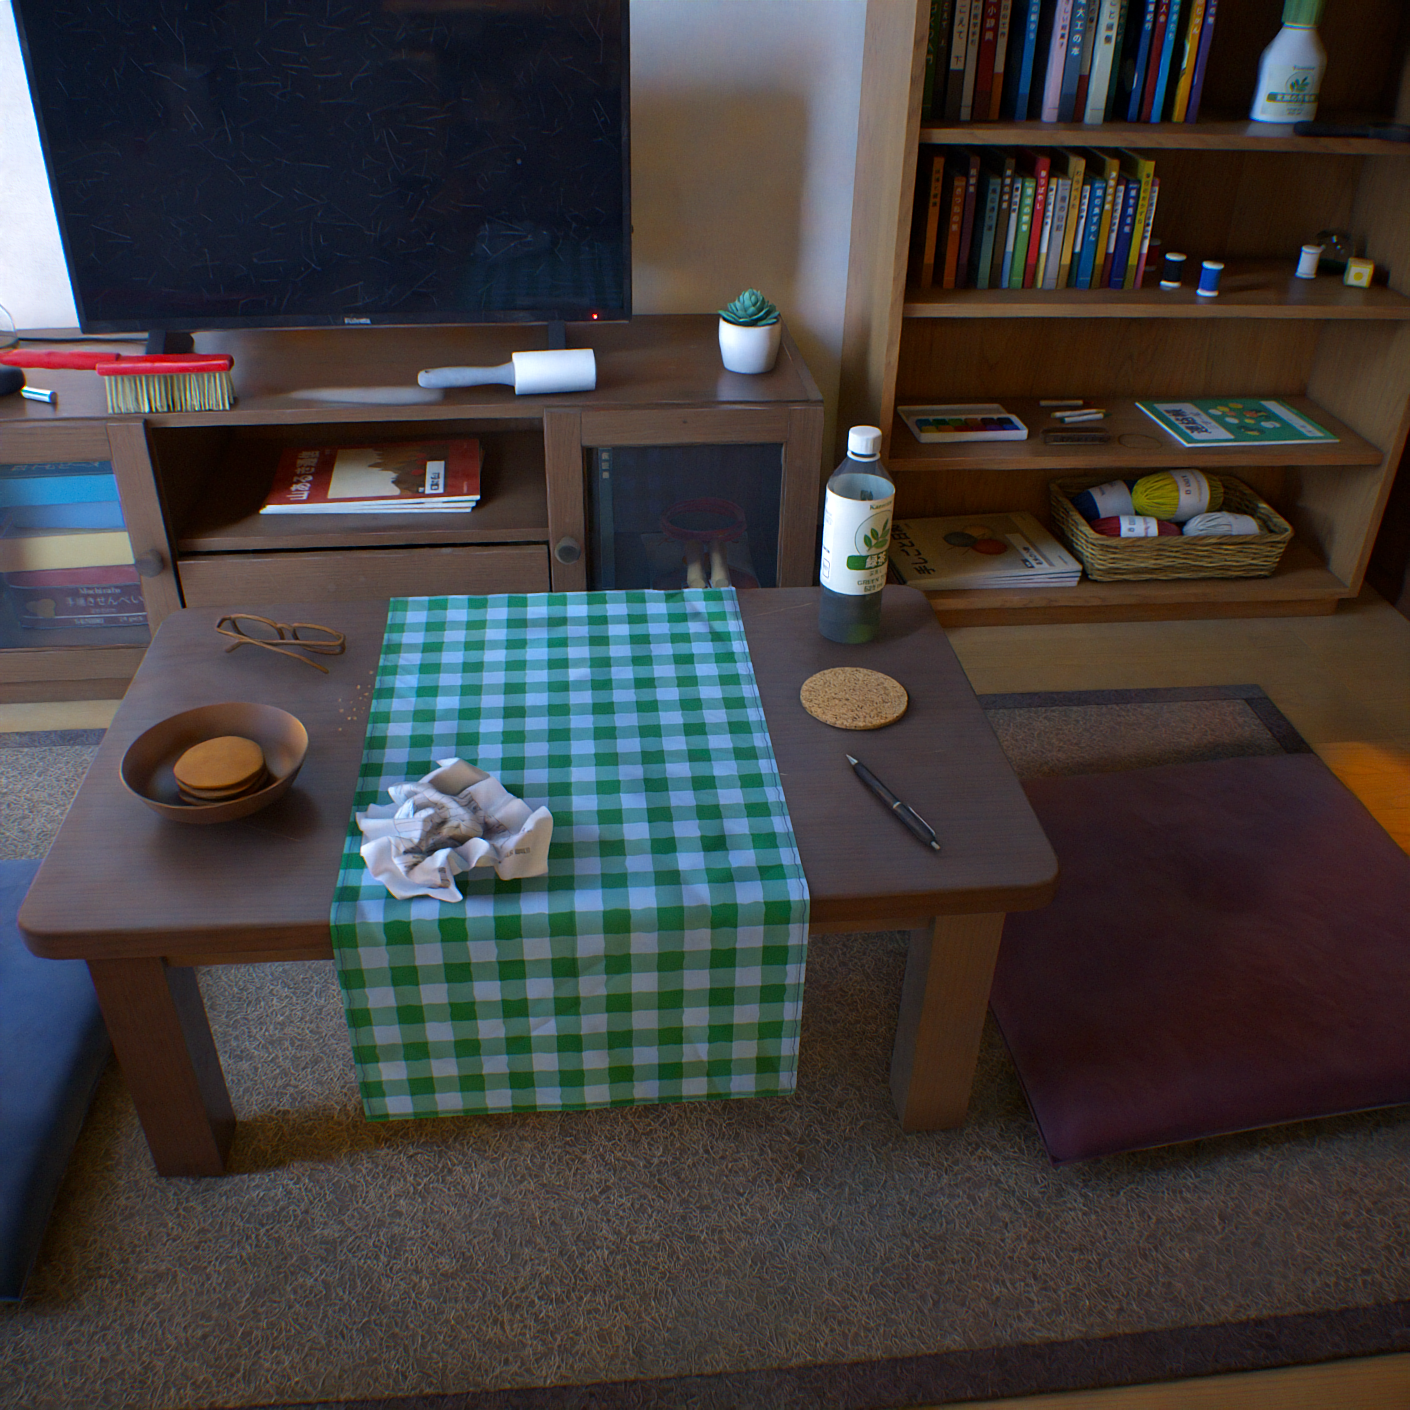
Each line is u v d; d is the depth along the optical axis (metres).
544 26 1.547
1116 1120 1.157
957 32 1.605
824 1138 1.200
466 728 1.167
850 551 1.247
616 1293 1.064
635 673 1.251
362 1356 1.011
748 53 1.788
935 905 1.003
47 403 1.618
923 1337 1.035
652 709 1.198
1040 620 2.033
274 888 0.983
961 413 1.998
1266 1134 1.208
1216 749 1.745
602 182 1.653
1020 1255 1.099
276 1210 1.122
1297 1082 1.188
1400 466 2.061
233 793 1.041
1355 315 1.788
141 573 1.647
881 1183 1.159
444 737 1.154
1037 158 1.717
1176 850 1.454
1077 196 1.737
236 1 1.498
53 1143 1.117
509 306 1.727
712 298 1.971
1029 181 1.719
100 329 1.689
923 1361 1.018
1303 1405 0.993
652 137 1.836
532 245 1.687
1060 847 1.460
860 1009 1.338
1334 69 1.841
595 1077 1.059
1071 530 2.066
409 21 1.529
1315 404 2.083
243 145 1.585
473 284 1.707
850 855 1.029
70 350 1.795
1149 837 1.475
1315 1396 0.999
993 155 1.749
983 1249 1.103
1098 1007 1.260
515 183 1.643
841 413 2.047
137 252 1.640
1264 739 1.767
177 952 0.956
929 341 2.011
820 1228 1.119
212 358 1.584
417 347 1.815
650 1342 1.028
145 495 1.624
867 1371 1.010
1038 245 1.777
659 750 1.144
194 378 1.588
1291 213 1.952
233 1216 1.115
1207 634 2.025
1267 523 2.217
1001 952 1.333
